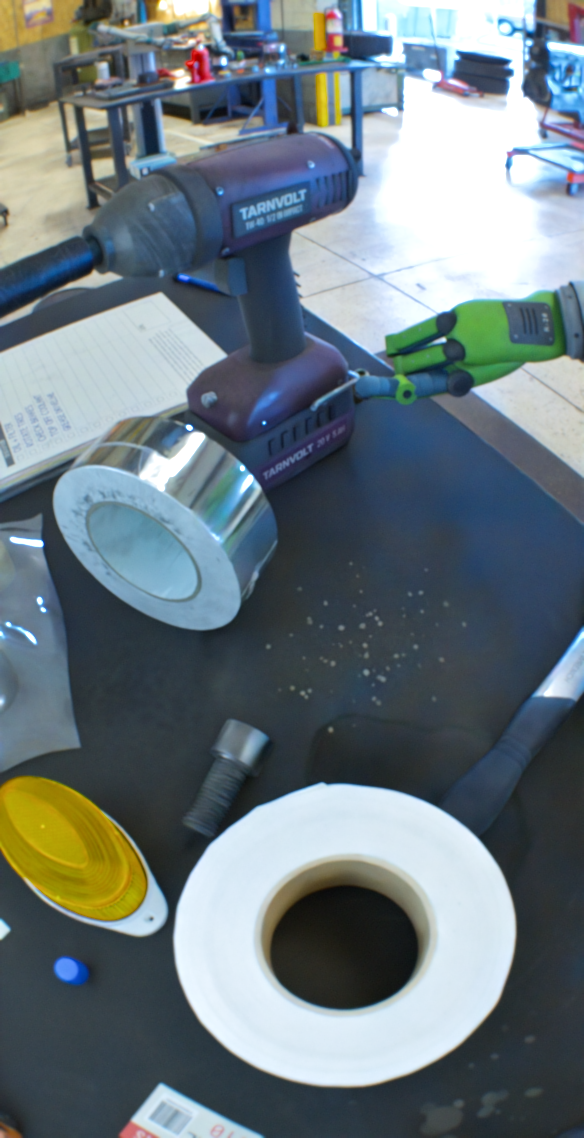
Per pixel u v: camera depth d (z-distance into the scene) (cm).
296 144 39.0
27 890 34.4
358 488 54.7
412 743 40.4
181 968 27.2
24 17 681.2
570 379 247.1
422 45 737.8
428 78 760.7
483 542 50.5
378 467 56.2
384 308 283.1
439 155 455.3
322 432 54.4
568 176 390.2
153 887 34.3
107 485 38.4
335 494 54.3
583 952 30.7
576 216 372.1
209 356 65.5
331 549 50.7
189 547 39.2
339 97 505.0
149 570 46.0
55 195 435.9
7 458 57.1
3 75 697.4
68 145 475.7
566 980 29.7
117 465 37.3
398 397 48.8
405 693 42.7
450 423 59.7
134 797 38.6
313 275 306.6
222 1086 26.9
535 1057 26.8
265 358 49.8
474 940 27.5
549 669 43.1
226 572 39.4
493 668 43.5
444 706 41.9
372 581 48.6
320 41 454.1
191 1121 25.3
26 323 76.9
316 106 510.2
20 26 690.2
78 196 425.6
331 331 70.5
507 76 662.3
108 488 38.6
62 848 30.8
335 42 448.5
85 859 30.5
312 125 528.9
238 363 50.3
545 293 48.1
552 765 38.7
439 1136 24.2
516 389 242.4
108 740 41.1
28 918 33.2
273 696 43.0
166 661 44.9
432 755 39.8
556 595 47.0
